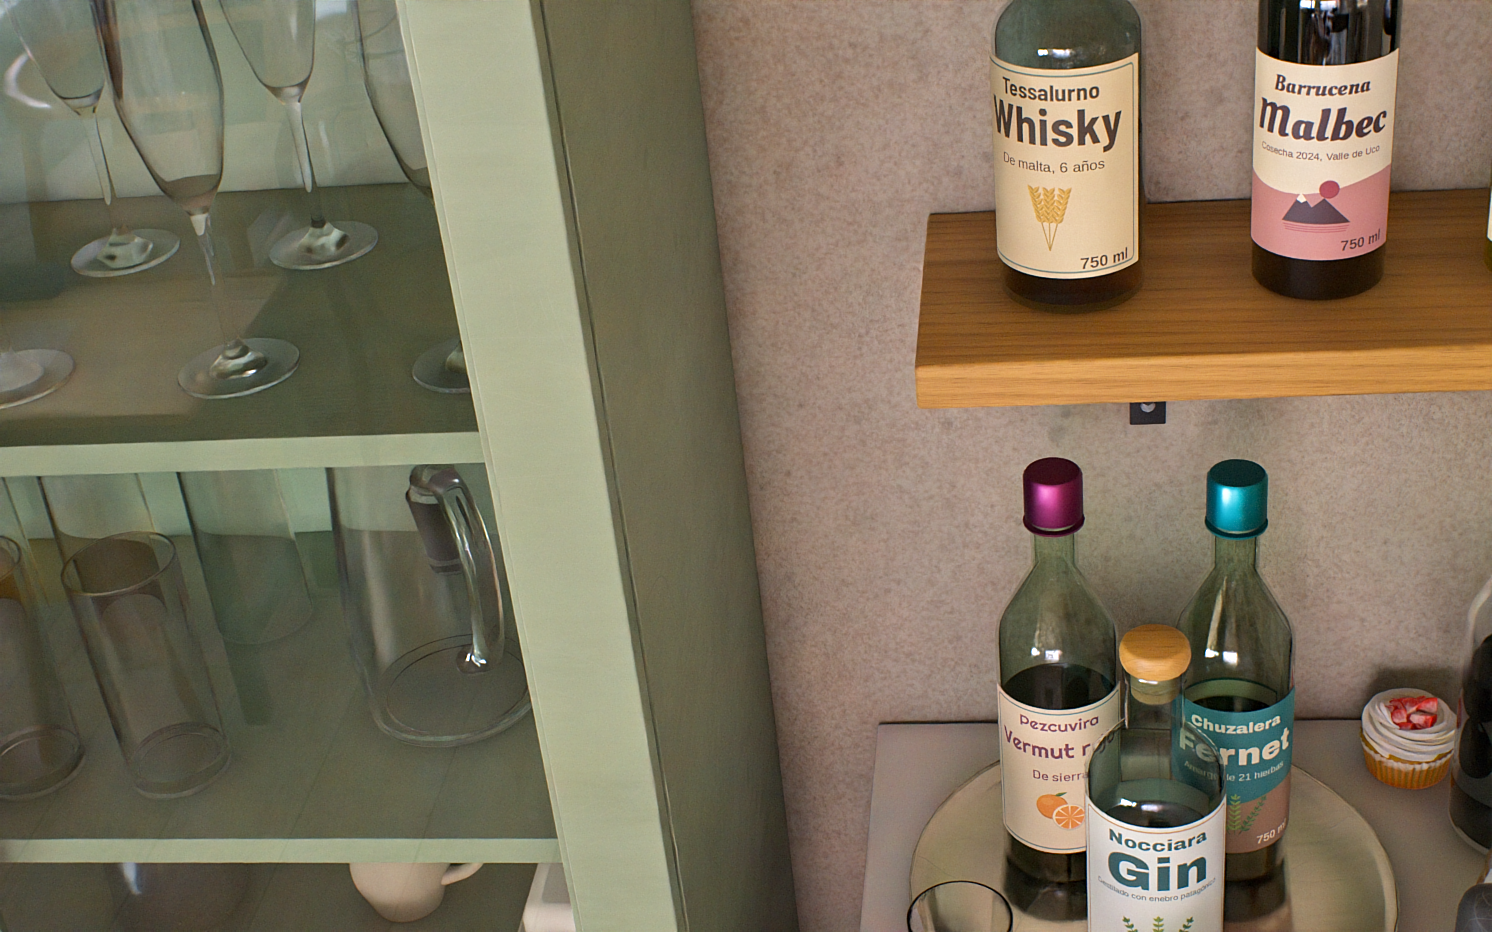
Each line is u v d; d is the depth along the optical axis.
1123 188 1.105
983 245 1.234
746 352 1.354
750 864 1.368
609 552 0.983
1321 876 1.307
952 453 1.376
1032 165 1.099
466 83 0.864
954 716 1.492
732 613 1.322
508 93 0.865
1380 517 1.364
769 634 1.473
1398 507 1.358
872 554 1.426
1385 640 1.414
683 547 1.152
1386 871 1.291
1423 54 1.197
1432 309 1.104
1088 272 1.122
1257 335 1.099
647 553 1.048
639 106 1.061
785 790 1.548
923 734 1.481
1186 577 1.406
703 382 1.236
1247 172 1.248
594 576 0.991
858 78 1.245
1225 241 1.204
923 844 1.357
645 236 1.067
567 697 1.032
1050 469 1.210
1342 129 1.068
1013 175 1.112
